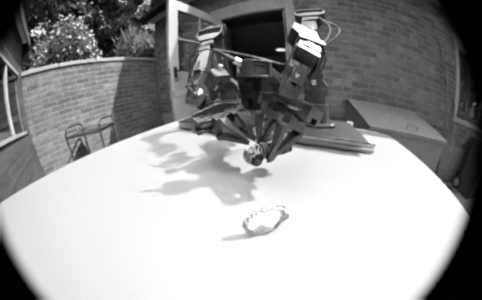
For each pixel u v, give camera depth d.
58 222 0.117
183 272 0.115
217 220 0.195
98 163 0.361
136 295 0.073
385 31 0.677
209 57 0.410
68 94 1.074
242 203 0.228
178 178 0.303
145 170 0.333
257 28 2.410
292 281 0.098
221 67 0.281
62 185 0.220
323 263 0.107
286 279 0.102
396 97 0.879
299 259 0.122
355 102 1.093
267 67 0.186
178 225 0.184
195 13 1.155
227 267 0.124
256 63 0.179
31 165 0.475
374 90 1.021
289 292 0.086
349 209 0.173
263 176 0.299
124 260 0.112
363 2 0.661
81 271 0.068
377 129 0.684
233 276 0.113
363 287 0.057
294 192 0.240
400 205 0.131
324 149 0.396
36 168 0.570
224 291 0.096
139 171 0.327
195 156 0.405
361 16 0.766
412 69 0.633
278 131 0.216
